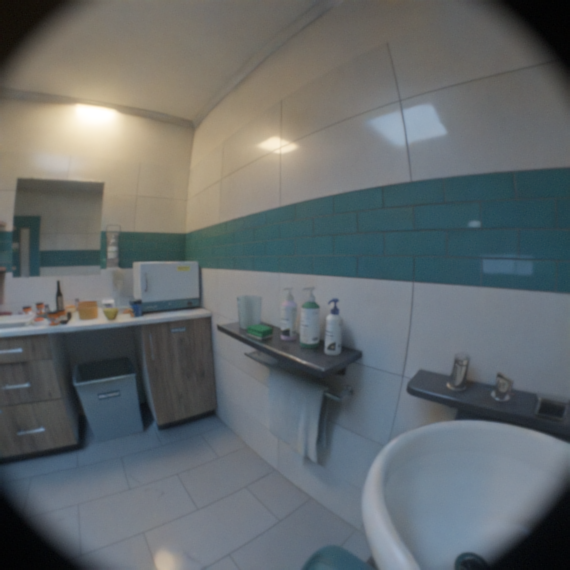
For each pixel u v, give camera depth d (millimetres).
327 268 889
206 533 711
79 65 890
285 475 1125
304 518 831
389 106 638
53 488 692
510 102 365
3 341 756
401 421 657
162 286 1552
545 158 334
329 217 870
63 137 1211
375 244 737
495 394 401
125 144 1565
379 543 168
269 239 1137
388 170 678
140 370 1670
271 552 643
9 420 727
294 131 979
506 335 441
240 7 757
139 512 743
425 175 590
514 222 419
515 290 426
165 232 1902
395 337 692
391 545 157
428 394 488
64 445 930
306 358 737
